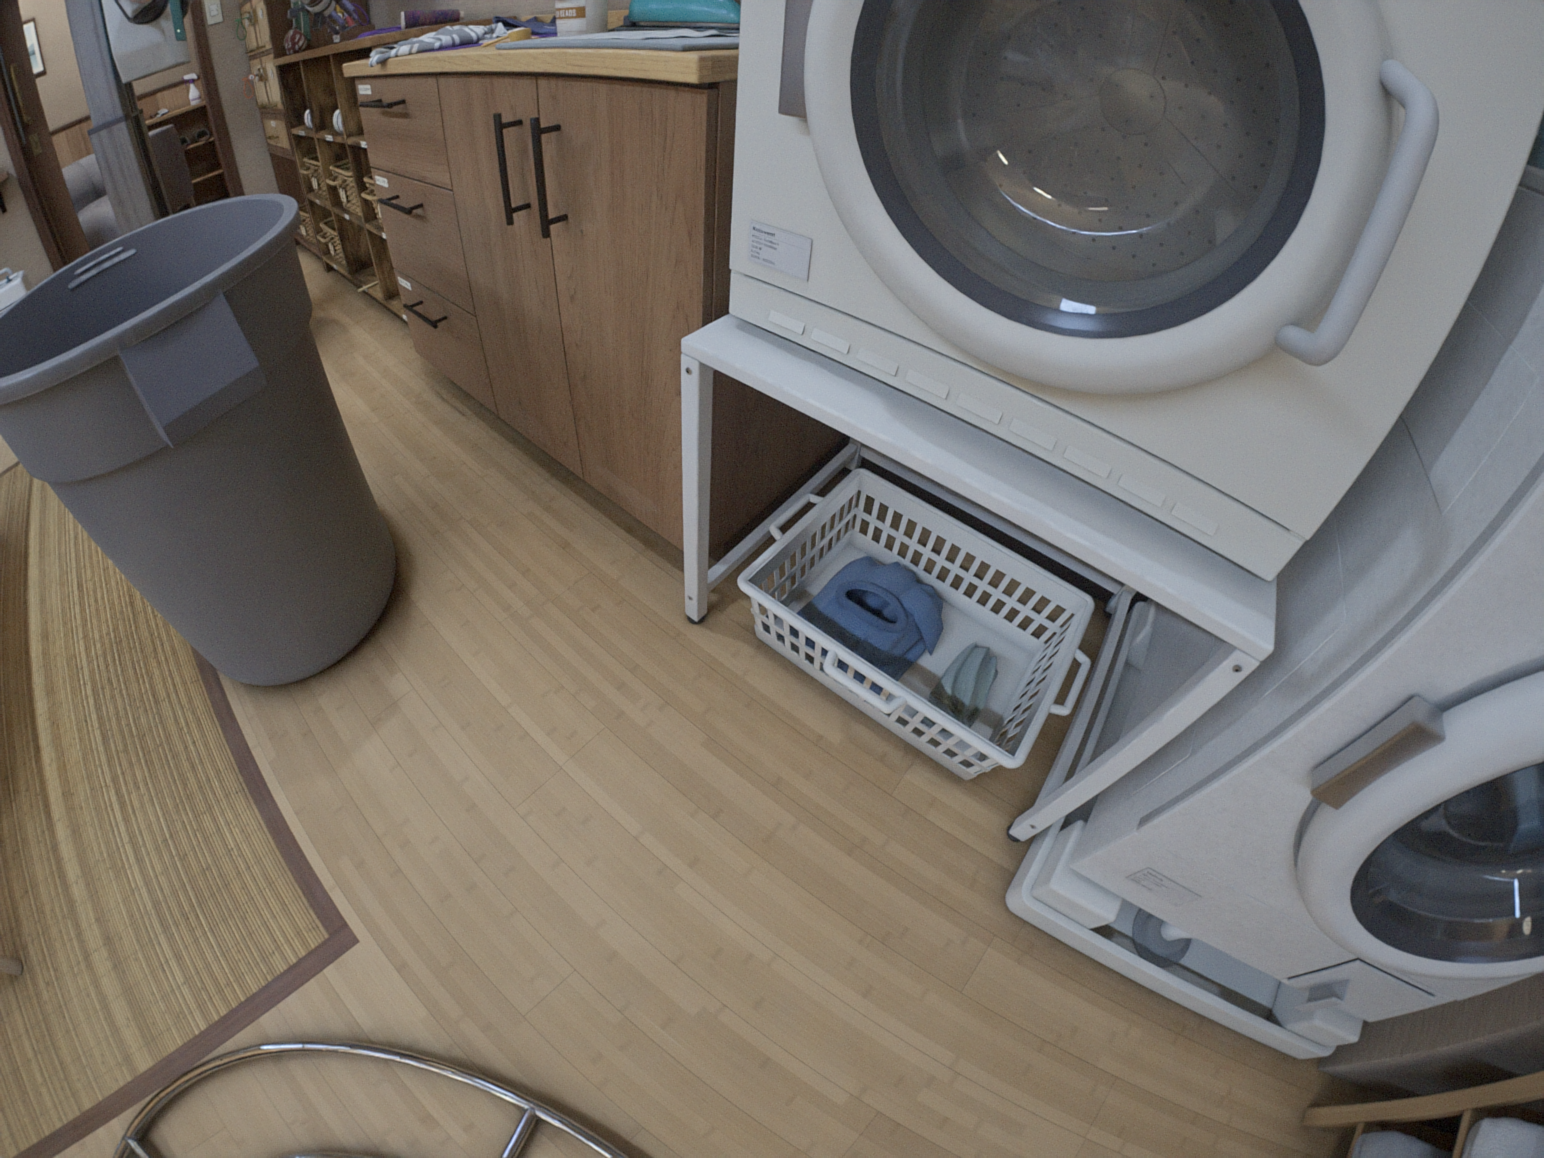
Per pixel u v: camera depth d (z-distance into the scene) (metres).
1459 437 0.237
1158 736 0.479
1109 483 0.471
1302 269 0.258
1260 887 0.383
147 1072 0.323
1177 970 0.526
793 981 0.593
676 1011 0.560
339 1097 0.400
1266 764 0.342
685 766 0.826
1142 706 0.694
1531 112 0.122
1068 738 0.769
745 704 0.909
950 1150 0.402
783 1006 0.568
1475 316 0.239
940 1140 0.415
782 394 0.609
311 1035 0.455
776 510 1.118
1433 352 0.235
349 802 0.723
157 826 0.611
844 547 1.153
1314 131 0.223
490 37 0.946
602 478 1.109
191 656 0.858
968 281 0.443
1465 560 0.198
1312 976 0.355
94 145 0.964
